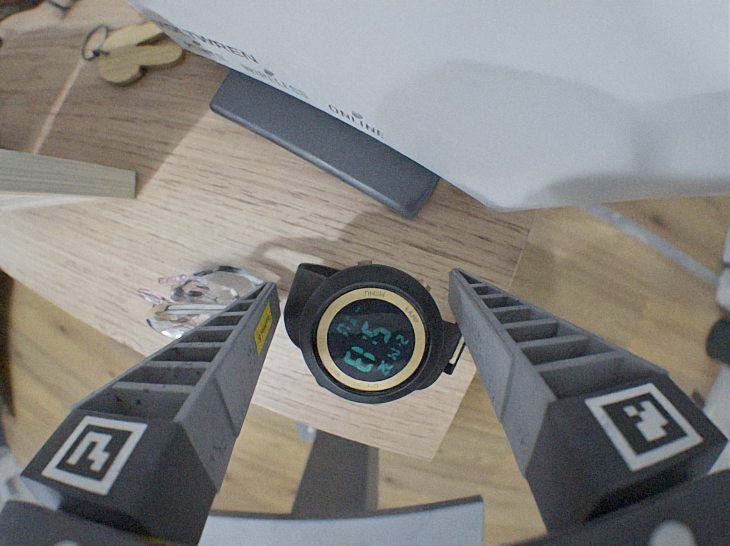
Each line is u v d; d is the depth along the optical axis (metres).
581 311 0.954
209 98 0.166
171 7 0.085
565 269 0.941
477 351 0.101
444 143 0.099
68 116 0.171
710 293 0.907
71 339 1.088
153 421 0.059
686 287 0.914
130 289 0.183
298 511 0.391
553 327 0.087
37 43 0.164
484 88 0.055
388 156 0.153
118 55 0.155
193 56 0.162
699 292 0.911
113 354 1.078
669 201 0.881
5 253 0.189
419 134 0.104
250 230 0.174
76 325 1.077
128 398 0.071
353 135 0.153
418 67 0.062
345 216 0.170
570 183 0.069
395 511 0.238
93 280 0.185
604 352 0.072
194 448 0.062
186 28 0.104
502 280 0.169
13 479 1.304
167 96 0.167
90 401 0.065
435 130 0.092
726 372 0.903
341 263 0.173
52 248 0.184
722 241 0.876
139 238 0.179
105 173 0.147
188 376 0.081
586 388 0.069
